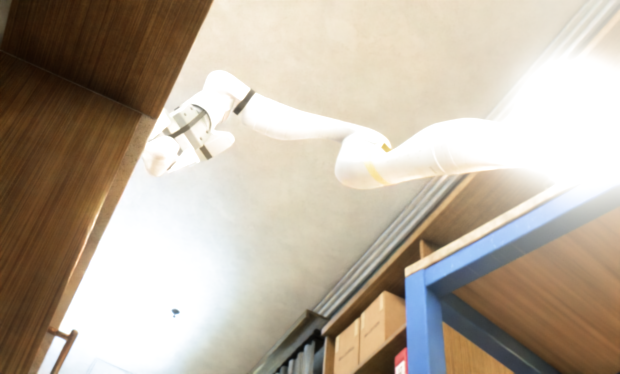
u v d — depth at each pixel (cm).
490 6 286.6
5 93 78.4
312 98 338.0
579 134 91.6
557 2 277.4
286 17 316.9
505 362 85.2
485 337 83.6
